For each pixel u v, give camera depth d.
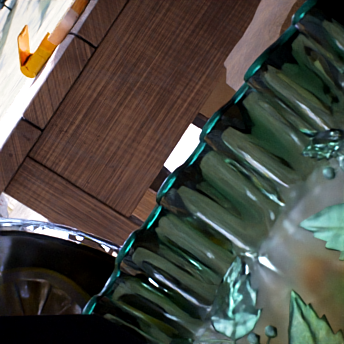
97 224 1.514
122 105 1.498
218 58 1.508
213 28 1.500
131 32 1.485
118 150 1.507
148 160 1.515
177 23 1.492
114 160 1.508
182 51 1.499
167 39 1.493
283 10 0.417
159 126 1.510
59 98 1.465
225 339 0.257
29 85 1.915
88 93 1.489
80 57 1.461
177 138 1.516
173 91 1.506
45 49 1.794
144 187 1.520
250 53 0.433
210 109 2.333
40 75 1.716
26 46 1.856
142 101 1.501
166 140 1.515
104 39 1.481
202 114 2.333
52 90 1.462
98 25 1.454
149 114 1.505
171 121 1.511
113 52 1.485
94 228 1.514
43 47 1.793
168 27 1.491
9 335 0.094
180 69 1.502
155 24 1.488
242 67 0.435
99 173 1.508
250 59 0.429
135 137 1.507
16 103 1.996
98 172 1.507
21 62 1.864
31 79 2.012
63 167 1.499
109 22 1.455
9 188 1.488
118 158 1.508
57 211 1.503
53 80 1.460
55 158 1.496
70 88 1.485
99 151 1.503
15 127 1.459
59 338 0.096
